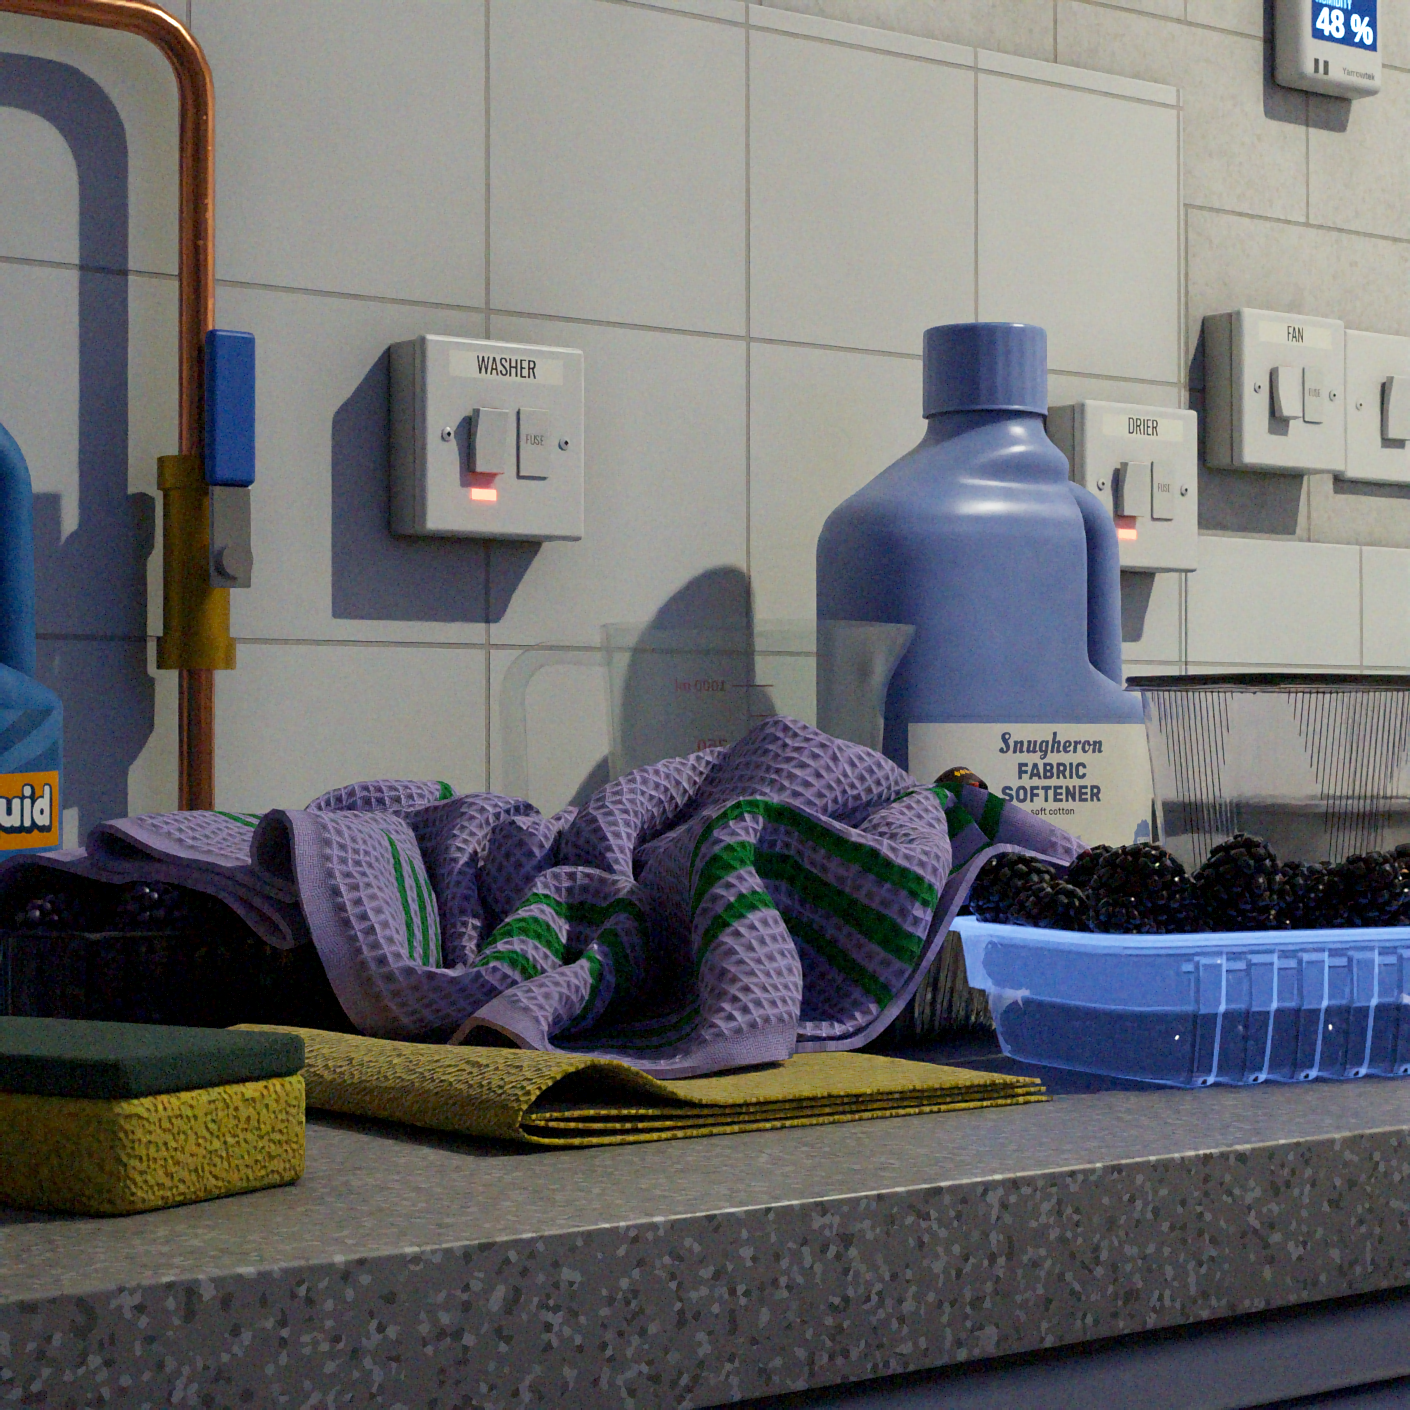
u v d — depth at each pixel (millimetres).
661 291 1405
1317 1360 813
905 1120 762
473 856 985
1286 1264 721
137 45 1238
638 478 1395
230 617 1261
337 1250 565
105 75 1229
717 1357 614
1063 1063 864
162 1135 613
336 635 1293
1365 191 1733
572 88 1375
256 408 1270
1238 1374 793
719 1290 614
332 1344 557
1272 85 1684
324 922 854
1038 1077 861
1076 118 1576
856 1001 867
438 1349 572
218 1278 543
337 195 1296
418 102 1323
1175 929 837
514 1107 699
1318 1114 773
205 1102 624
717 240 1426
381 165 1310
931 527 1313
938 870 879
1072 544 1348
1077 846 948
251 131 1271
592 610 1378
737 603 1431
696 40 1420
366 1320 562
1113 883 832
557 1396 589
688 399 1414
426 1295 570
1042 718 1336
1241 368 1624
